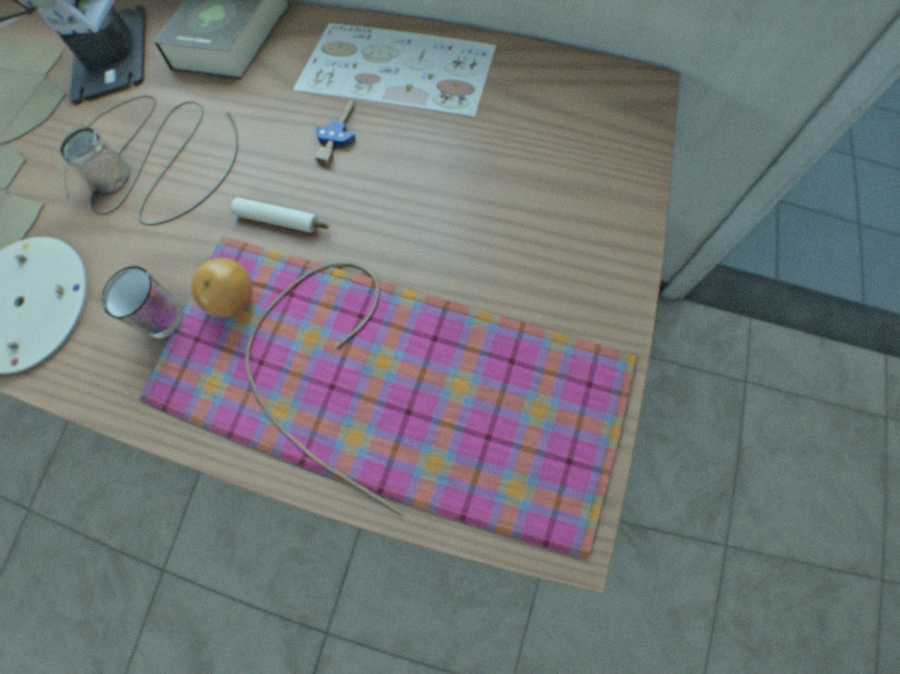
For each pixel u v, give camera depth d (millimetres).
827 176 1583
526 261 633
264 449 553
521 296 616
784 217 1525
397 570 1188
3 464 1286
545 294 617
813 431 1278
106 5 725
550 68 754
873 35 601
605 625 1128
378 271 632
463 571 1185
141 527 1226
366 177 683
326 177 685
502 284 622
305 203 671
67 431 1320
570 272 626
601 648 1109
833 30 616
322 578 1183
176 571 1187
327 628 1140
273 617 1148
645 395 1331
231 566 1193
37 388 584
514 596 1160
